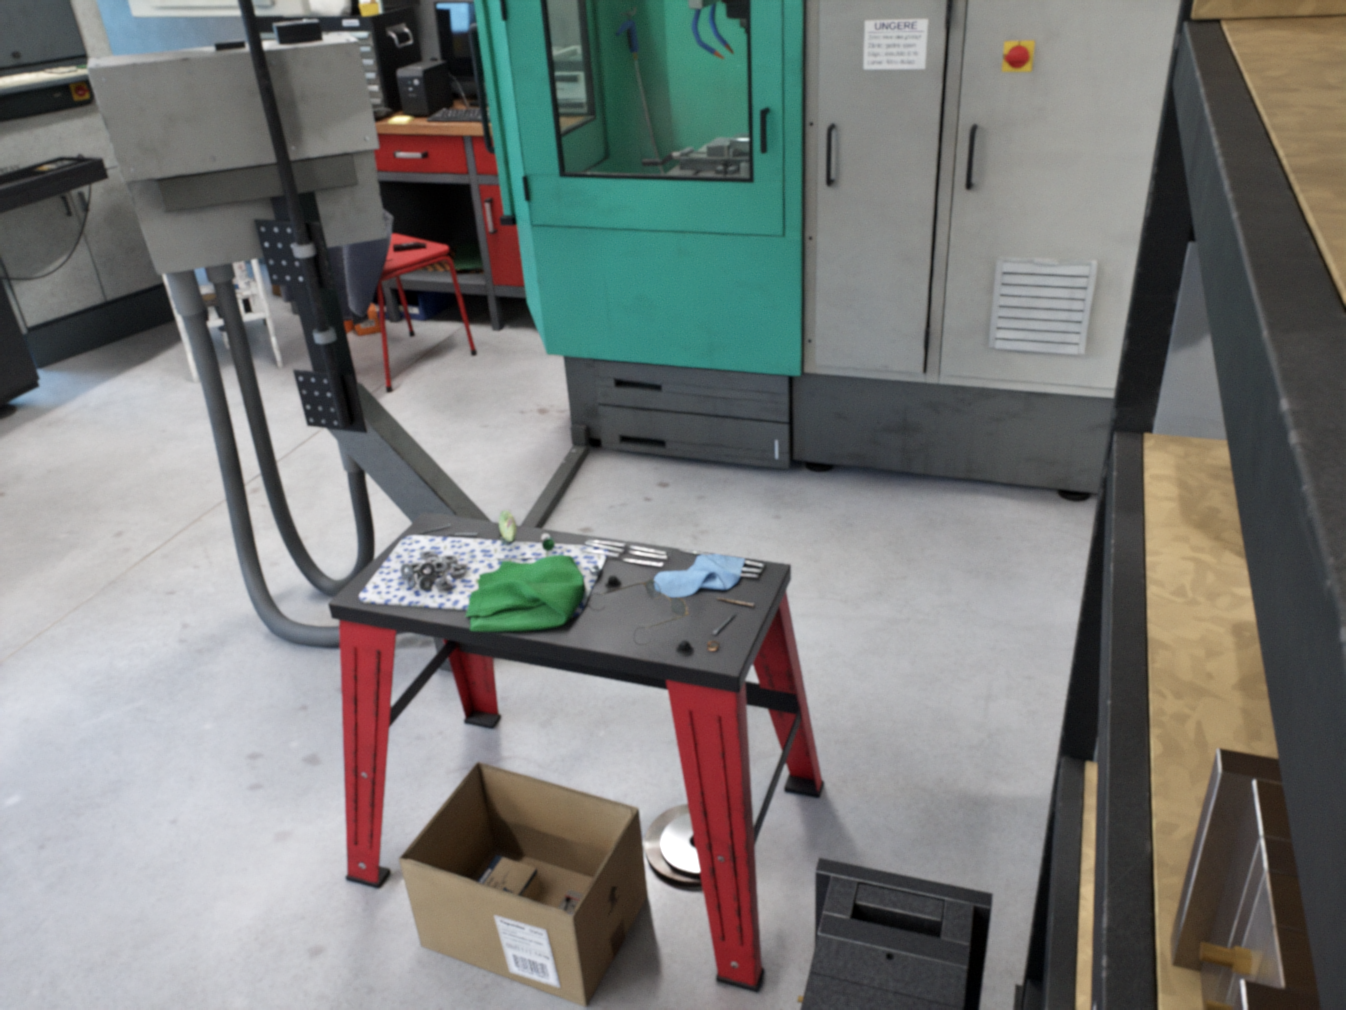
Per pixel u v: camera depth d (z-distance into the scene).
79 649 2.837
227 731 2.523
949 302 2.939
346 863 2.160
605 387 3.467
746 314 3.144
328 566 3.113
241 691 2.647
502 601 1.824
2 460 3.837
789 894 2.032
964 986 1.408
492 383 4.180
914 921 1.515
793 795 2.245
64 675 2.746
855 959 1.450
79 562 3.213
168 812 2.312
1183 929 0.642
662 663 1.687
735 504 3.280
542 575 1.865
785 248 3.007
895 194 2.847
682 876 2.062
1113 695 0.869
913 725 2.404
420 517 2.119
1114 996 0.645
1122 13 2.483
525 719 2.496
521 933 1.823
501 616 1.805
